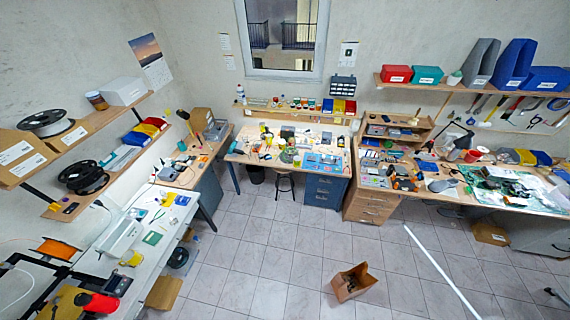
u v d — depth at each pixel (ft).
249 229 7.345
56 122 3.347
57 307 3.571
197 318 5.530
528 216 6.194
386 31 4.926
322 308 5.603
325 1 4.771
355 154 6.609
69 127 3.504
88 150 4.448
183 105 7.294
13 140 2.882
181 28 5.926
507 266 6.242
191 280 6.204
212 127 7.955
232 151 6.650
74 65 4.011
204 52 6.300
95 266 4.335
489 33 4.562
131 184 5.615
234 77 6.699
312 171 6.149
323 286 5.982
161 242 4.666
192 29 5.878
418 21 4.666
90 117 4.211
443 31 4.701
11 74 3.238
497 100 5.443
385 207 6.251
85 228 4.603
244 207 8.025
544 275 6.048
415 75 4.887
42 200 3.805
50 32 3.616
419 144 6.420
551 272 6.100
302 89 6.485
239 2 5.157
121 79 4.703
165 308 5.466
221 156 9.926
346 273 5.915
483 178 5.725
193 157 6.715
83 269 4.300
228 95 7.270
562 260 6.212
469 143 5.060
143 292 4.178
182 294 5.947
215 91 7.266
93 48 4.293
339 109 6.311
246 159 6.592
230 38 5.828
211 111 7.779
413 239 6.911
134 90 4.655
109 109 4.434
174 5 5.525
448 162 6.225
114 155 4.839
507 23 4.387
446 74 5.318
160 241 4.684
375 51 5.280
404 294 5.786
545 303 5.569
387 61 5.389
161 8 5.653
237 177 9.185
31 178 3.618
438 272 6.168
